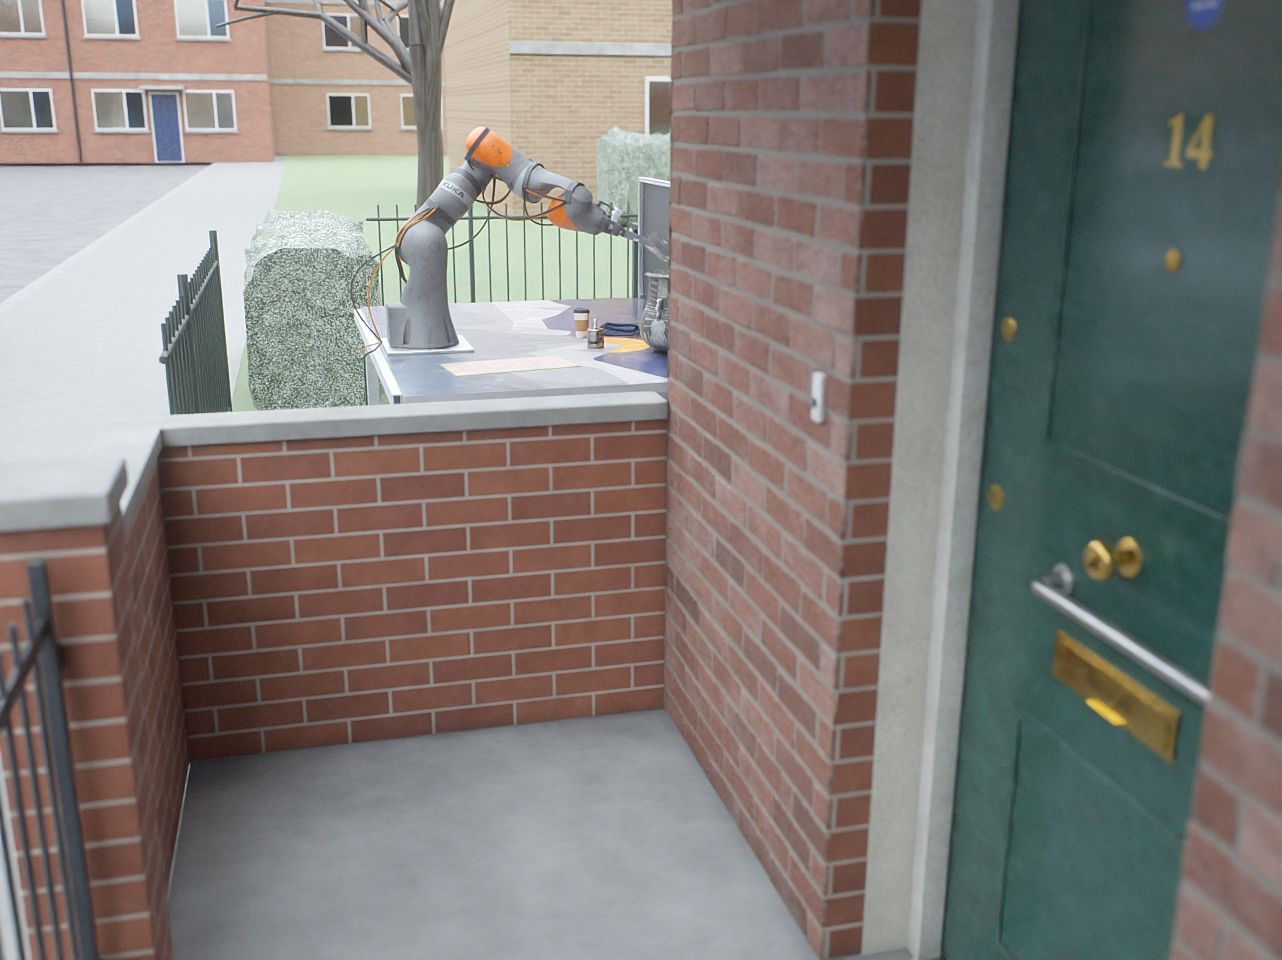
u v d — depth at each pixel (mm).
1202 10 1668
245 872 2873
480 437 3309
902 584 2386
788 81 2426
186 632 3255
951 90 2144
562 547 3451
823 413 2361
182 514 3171
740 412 2829
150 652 2770
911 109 2136
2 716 1694
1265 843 1301
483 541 3389
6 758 2092
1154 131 1778
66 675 2079
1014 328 2163
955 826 2498
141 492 2690
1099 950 2043
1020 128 2108
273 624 3307
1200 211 1698
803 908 2646
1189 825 1419
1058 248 2016
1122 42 1834
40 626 1956
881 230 2181
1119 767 1957
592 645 3554
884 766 2490
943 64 2128
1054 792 2141
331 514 3266
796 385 2494
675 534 3436
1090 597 2002
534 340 4851
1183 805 1814
